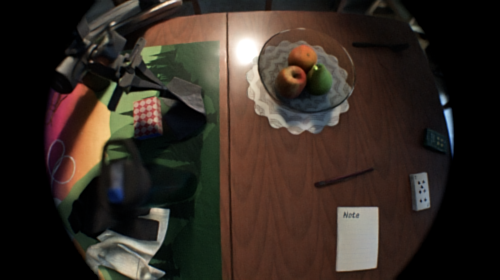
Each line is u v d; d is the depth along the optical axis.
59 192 0.418
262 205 0.412
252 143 0.449
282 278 0.372
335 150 0.442
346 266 0.367
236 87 0.487
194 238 0.394
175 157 0.441
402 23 0.553
